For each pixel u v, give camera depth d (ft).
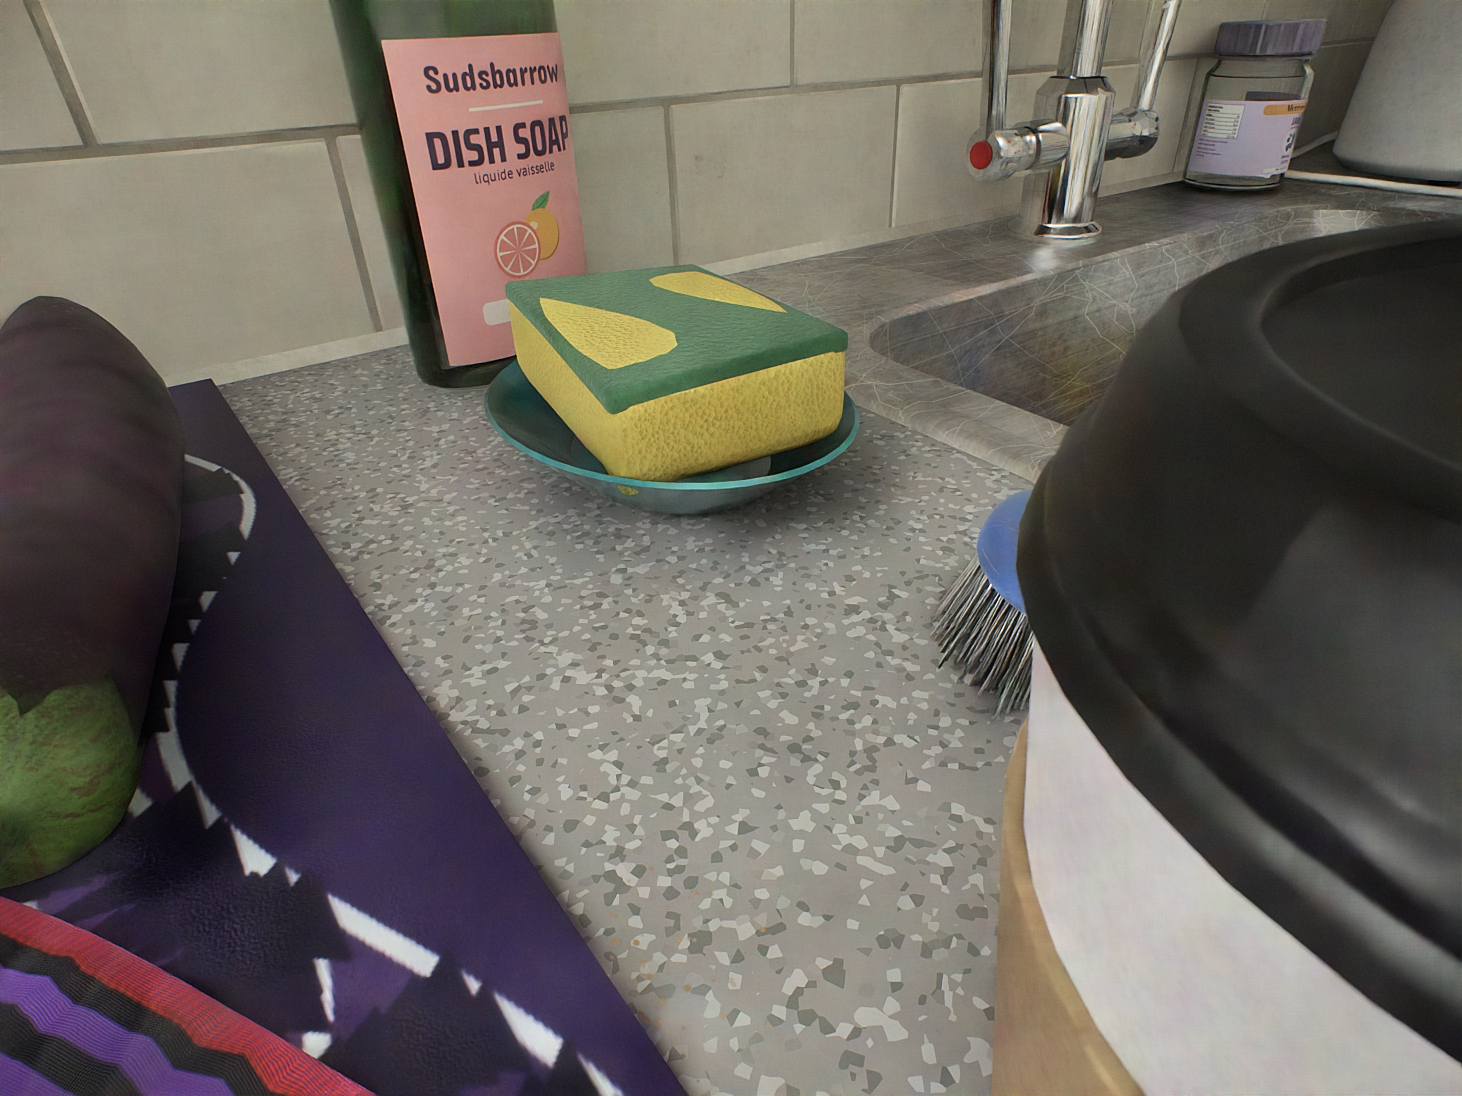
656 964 0.429
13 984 0.413
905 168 1.674
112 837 0.490
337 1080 0.371
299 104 1.060
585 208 1.331
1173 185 2.081
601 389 0.665
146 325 1.065
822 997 0.412
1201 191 2.038
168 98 0.986
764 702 0.589
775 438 0.741
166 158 1.008
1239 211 1.841
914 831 0.494
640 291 0.849
